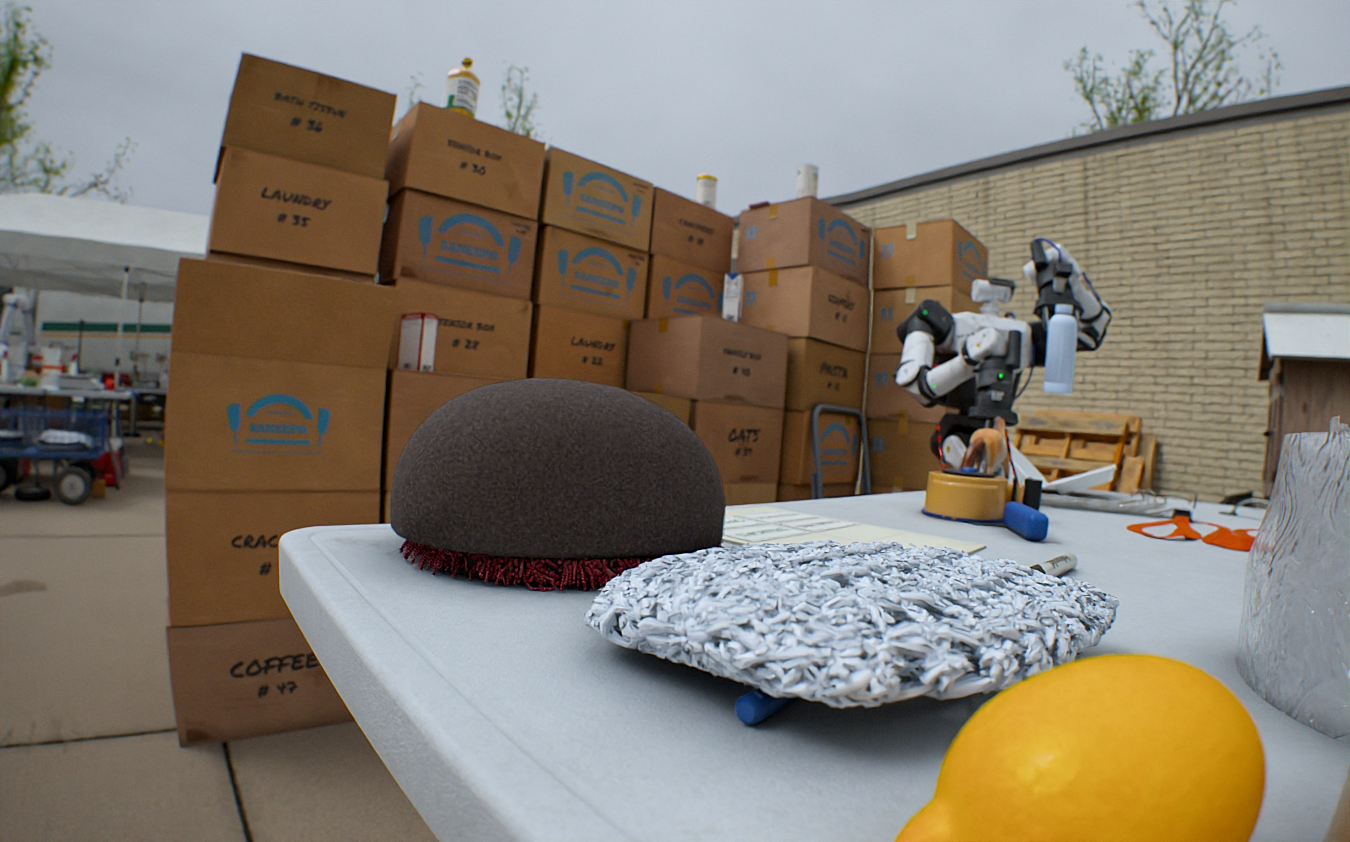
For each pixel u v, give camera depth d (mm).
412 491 350
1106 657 115
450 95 1948
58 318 7192
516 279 2143
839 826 147
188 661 1140
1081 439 4325
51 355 3875
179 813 909
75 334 7406
